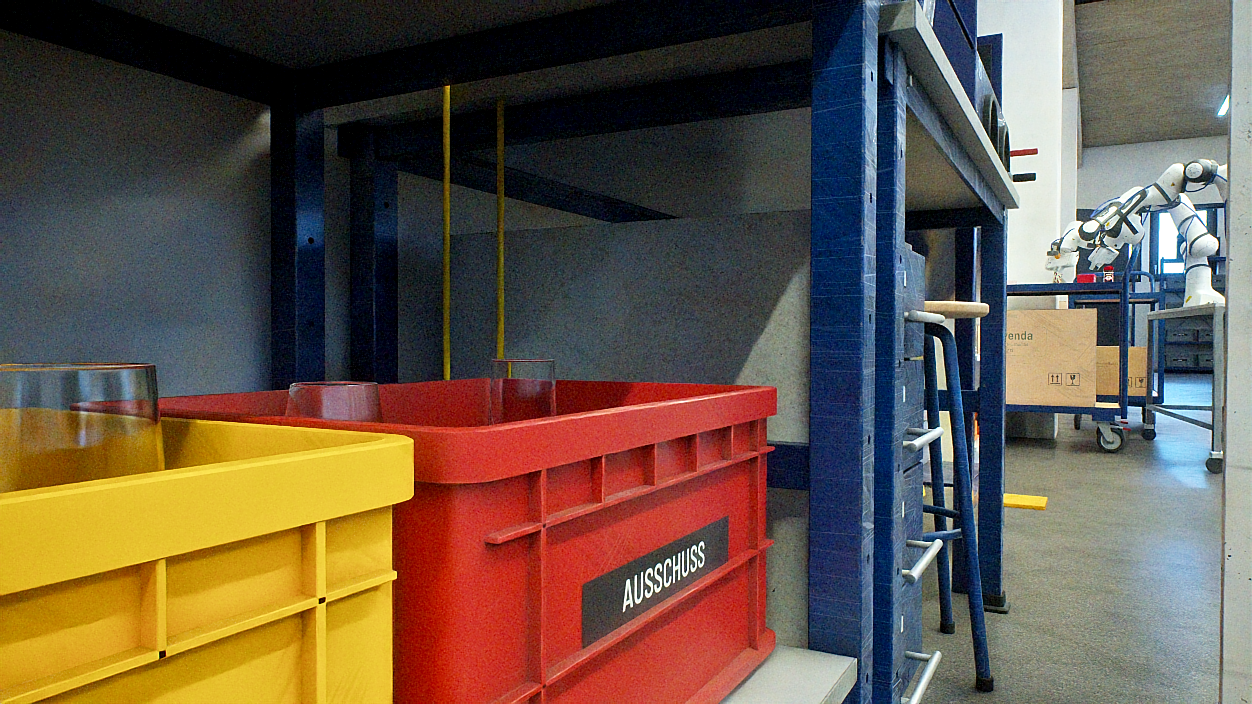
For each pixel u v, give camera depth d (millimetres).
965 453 1393
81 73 866
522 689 389
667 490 527
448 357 1007
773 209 1822
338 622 298
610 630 465
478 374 1150
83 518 214
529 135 1005
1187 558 2197
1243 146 445
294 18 849
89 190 874
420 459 359
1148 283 15121
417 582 371
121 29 862
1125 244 12904
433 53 911
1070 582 1976
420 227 1303
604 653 461
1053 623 1689
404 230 1273
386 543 318
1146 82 9883
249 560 266
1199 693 1355
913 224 1840
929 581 1980
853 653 698
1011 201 1708
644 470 498
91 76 875
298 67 1003
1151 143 12826
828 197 702
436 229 1335
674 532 536
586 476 442
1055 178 4844
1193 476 3527
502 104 994
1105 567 2107
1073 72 8532
